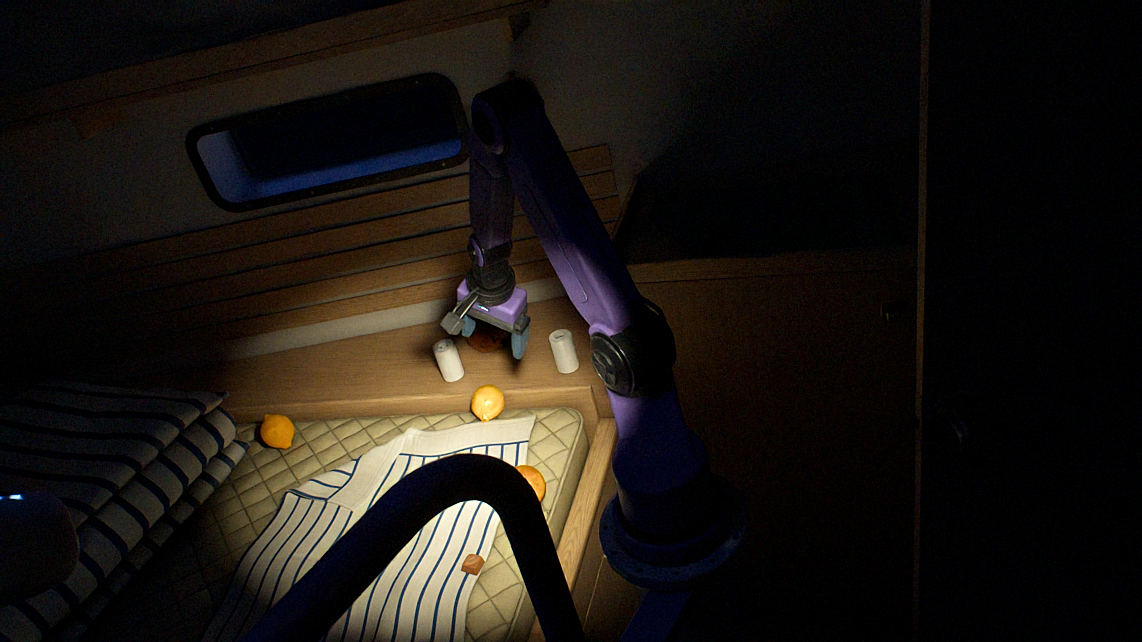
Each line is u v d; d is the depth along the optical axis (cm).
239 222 178.3
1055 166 89.6
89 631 136.6
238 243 181.8
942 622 130.8
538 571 65.5
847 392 151.8
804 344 147.9
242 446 161.7
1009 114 85.8
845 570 179.3
